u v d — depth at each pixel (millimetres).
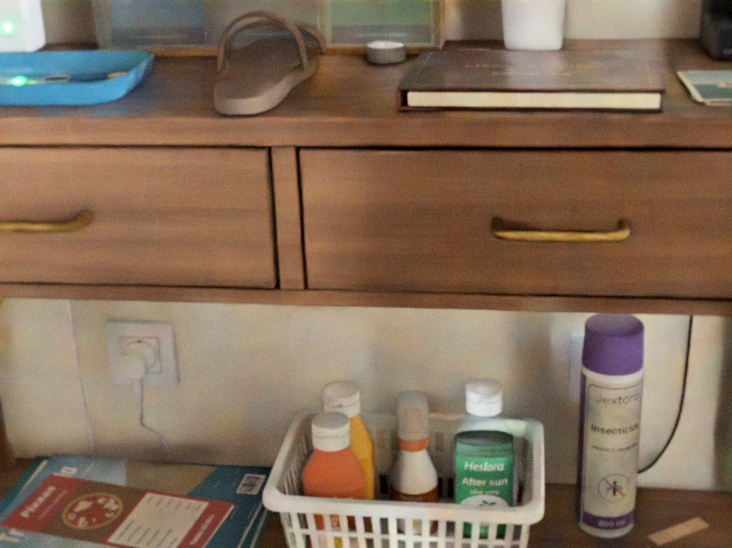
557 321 1311
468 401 1193
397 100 924
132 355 1358
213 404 1420
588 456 1231
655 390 1326
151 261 990
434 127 902
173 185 960
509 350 1334
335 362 1373
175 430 1443
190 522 1263
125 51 1087
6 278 1017
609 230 920
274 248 979
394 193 934
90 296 1019
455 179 922
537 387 1347
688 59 1063
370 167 929
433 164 920
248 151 939
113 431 1457
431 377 1362
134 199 970
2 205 990
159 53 1163
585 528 1266
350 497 1177
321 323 1355
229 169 947
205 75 1075
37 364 1434
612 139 885
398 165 925
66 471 1375
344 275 969
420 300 974
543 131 891
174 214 970
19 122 951
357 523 1146
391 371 1366
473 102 919
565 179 909
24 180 978
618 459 1219
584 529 1268
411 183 929
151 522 1266
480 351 1339
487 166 914
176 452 1455
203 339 1386
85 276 1005
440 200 931
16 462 1451
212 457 1450
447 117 901
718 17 1068
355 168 931
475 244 941
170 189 962
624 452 1218
